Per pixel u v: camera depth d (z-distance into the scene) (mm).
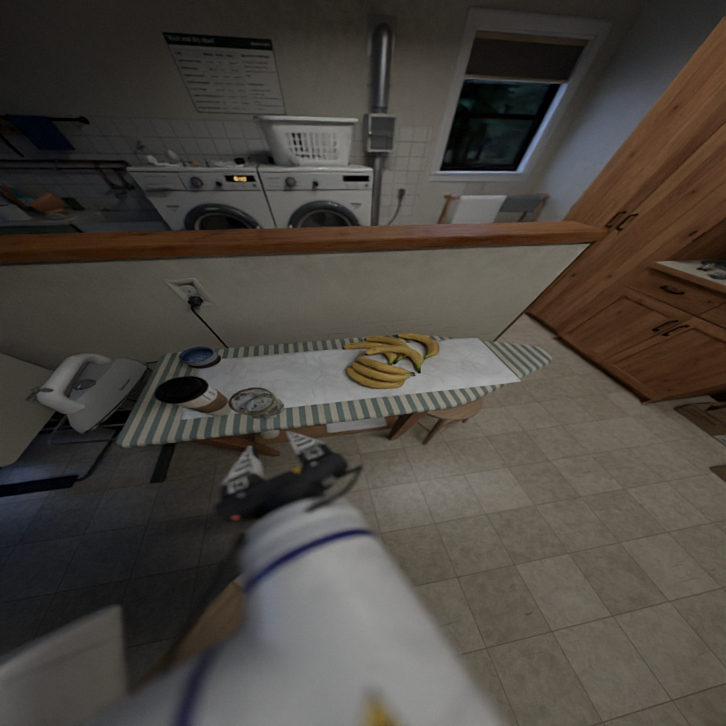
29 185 1847
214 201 1595
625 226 1421
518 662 768
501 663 766
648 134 1246
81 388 542
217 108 1615
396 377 590
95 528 1012
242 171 1466
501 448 1303
